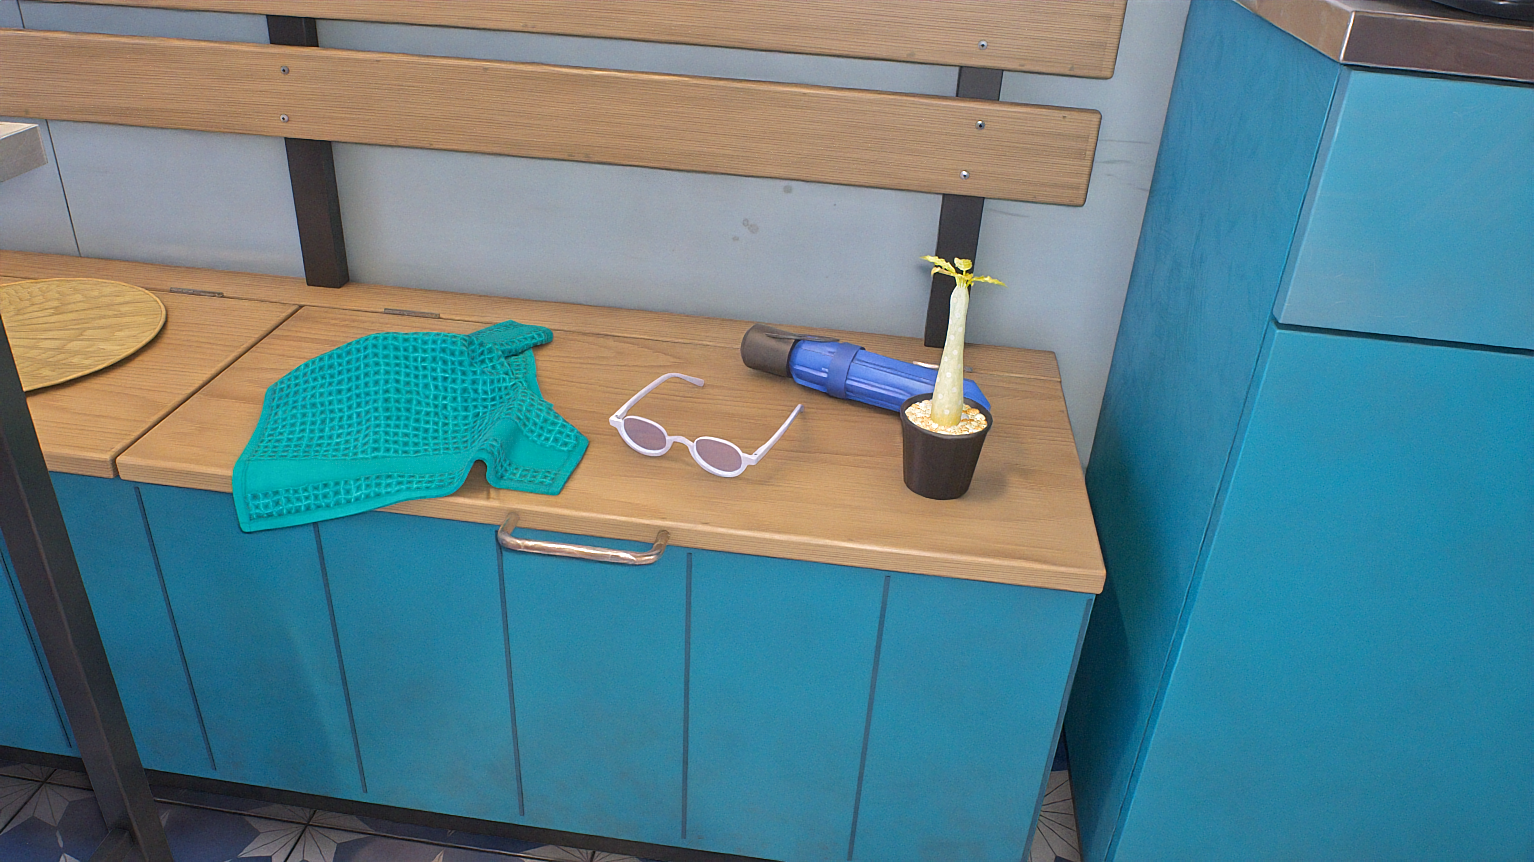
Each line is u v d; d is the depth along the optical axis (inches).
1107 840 38.40
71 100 44.14
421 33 43.34
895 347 45.68
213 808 45.06
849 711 37.54
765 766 39.27
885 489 36.07
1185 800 35.80
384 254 48.22
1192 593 32.27
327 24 43.59
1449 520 29.75
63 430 36.39
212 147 46.71
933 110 40.42
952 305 33.45
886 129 40.96
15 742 43.84
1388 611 31.39
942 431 34.36
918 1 38.65
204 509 36.65
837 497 35.49
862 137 41.21
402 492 34.17
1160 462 37.09
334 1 41.02
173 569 38.13
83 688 33.60
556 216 46.43
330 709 40.55
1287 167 28.00
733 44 40.14
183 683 40.87
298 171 45.36
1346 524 30.19
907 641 35.79
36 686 42.02
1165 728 34.43
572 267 47.47
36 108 44.49
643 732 39.17
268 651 39.49
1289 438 29.15
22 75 43.86
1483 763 33.67
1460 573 30.51
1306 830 35.85
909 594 34.87
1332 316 27.40
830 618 35.70
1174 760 35.03
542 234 46.90
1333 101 25.51
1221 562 31.26
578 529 34.20
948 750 37.88
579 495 34.76
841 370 40.21
